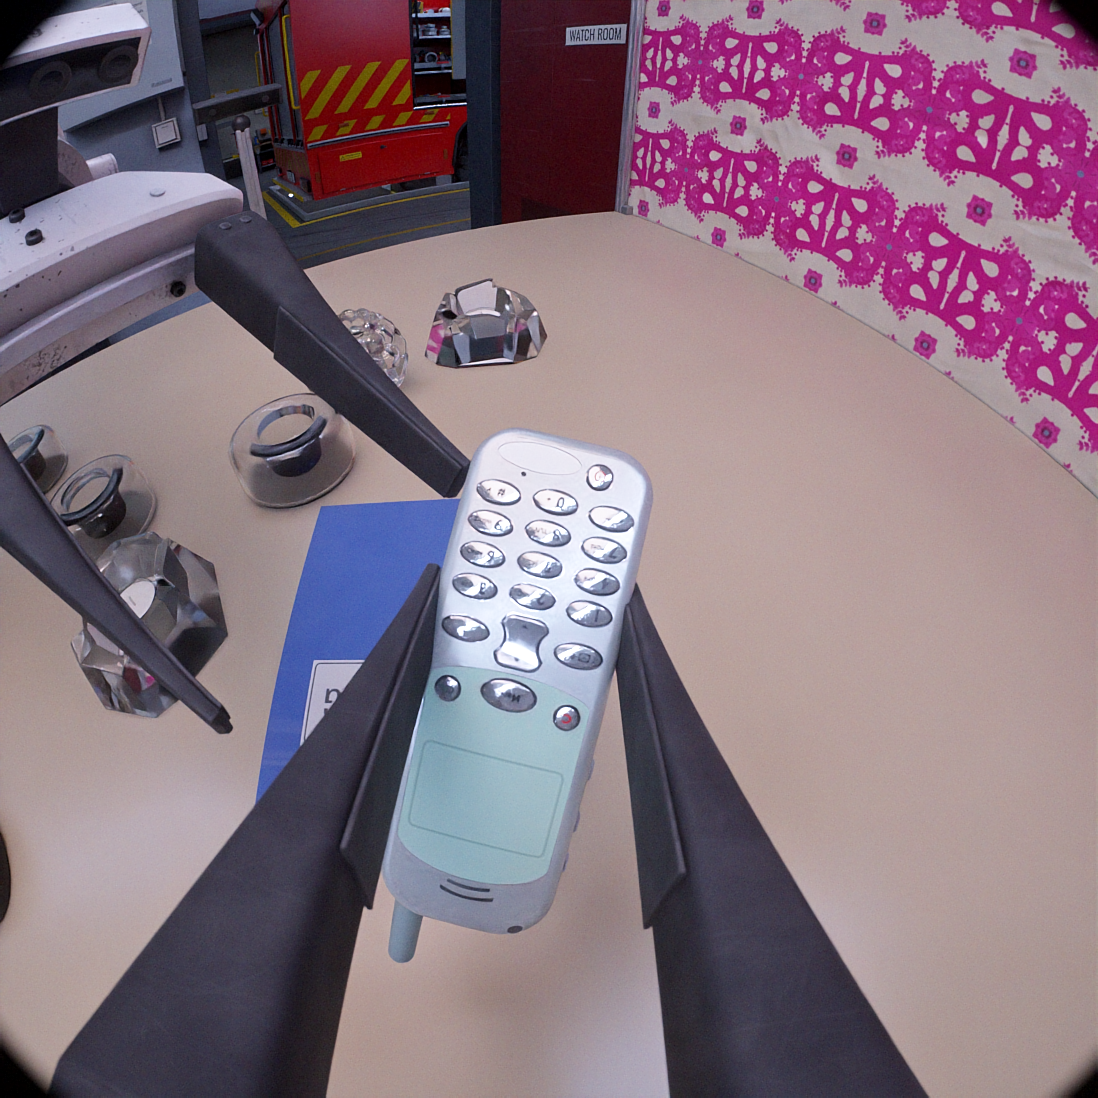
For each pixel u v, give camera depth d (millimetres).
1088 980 138
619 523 123
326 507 338
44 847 180
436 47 3445
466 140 4051
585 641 122
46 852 179
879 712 270
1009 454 462
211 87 5268
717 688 281
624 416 442
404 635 101
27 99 60
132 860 191
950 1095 121
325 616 283
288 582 316
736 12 494
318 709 246
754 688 281
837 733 262
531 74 1194
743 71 559
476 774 118
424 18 3044
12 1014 107
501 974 184
